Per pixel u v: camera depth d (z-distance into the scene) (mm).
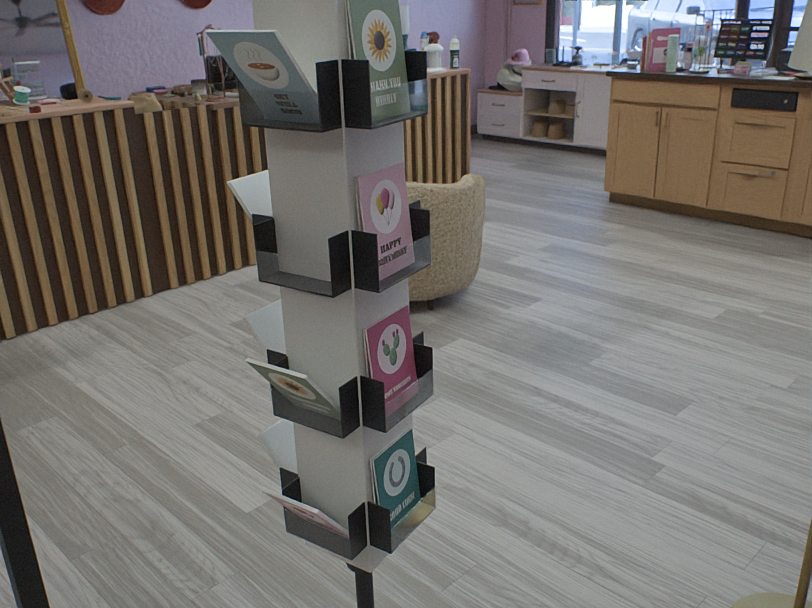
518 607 1937
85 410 2931
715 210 4980
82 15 5121
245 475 2503
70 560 2149
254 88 995
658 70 5032
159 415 2879
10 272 3513
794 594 1949
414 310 3745
